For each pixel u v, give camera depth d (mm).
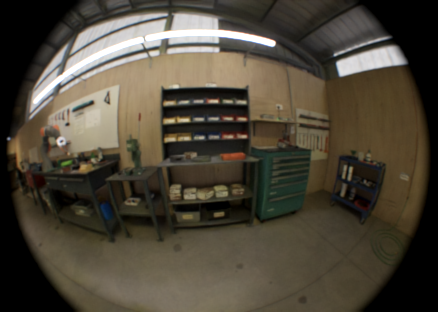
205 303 528
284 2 786
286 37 1637
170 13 1125
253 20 1445
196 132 1624
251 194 1510
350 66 1172
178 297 558
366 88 912
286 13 1030
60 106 1028
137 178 1103
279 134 1827
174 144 1605
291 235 1226
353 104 1299
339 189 1783
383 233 462
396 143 545
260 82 1640
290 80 1703
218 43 1582
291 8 869
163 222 1595
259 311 416
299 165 1408
